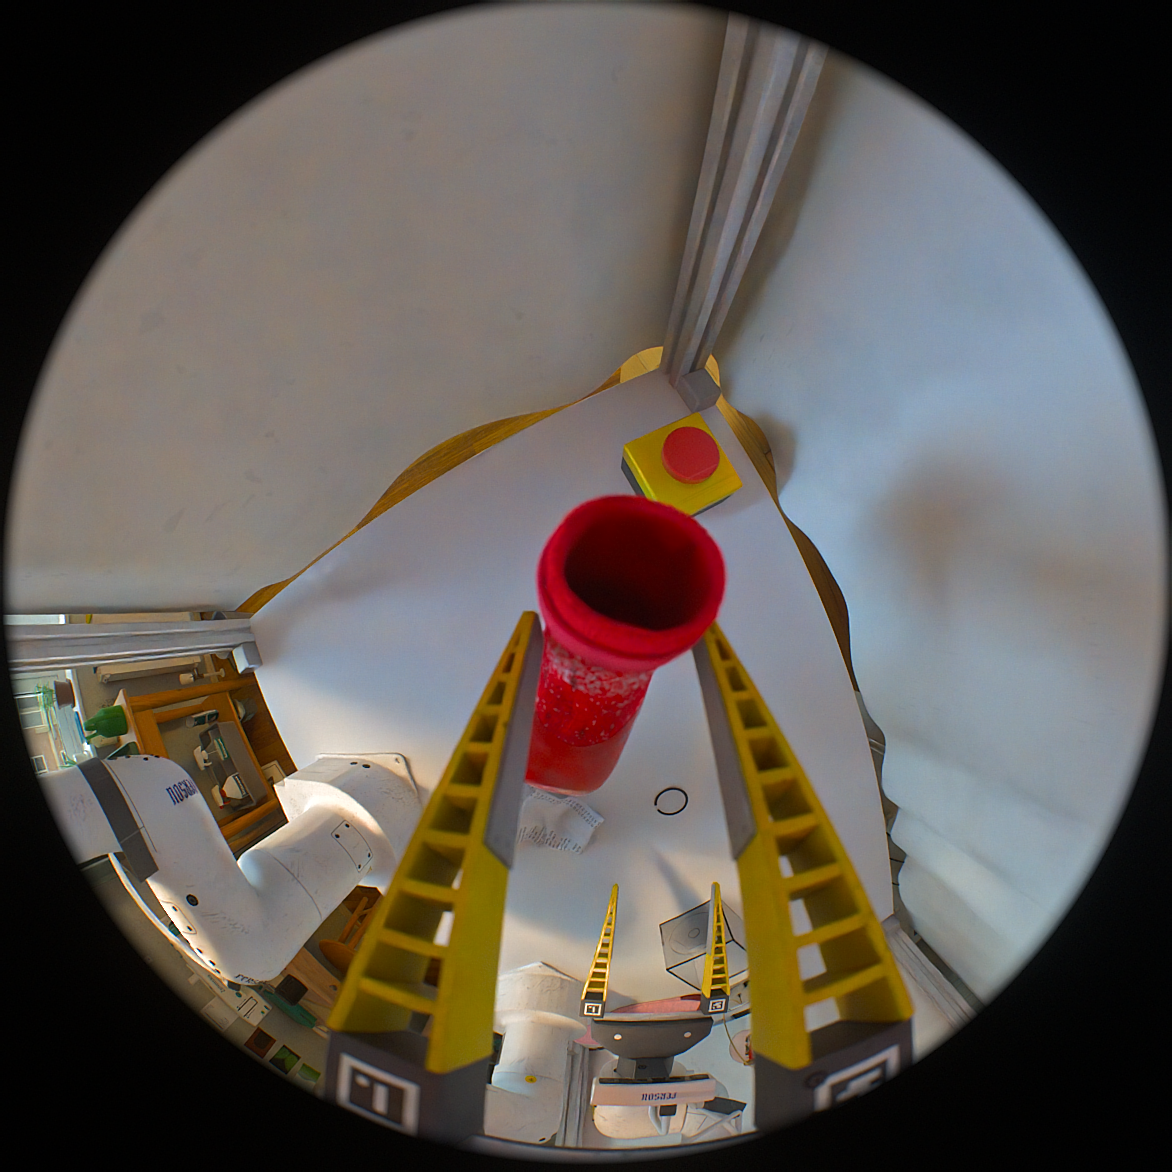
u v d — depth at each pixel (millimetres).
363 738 330
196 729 970
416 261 129
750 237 144
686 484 274
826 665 315
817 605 318
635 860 313
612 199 137
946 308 85
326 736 332
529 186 105
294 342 139
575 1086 184
